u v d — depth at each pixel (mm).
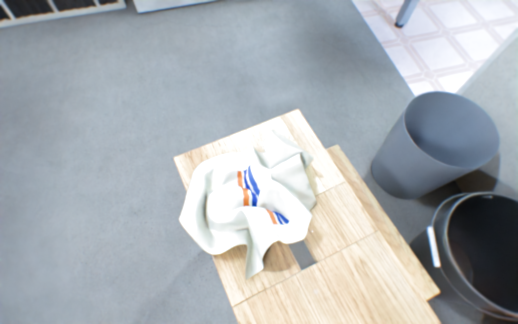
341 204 452
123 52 1274
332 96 1178
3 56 1253
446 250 642
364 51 1298
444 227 664
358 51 1298
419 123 944
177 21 1372
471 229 839
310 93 1184
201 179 427
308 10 1422
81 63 1241
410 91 1196
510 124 777
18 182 987
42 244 895
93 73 1216
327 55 1284
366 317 381
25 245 893
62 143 1060
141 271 863
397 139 810
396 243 668
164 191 980
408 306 388
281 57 1274
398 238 673
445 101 846
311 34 1344
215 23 1369
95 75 1211
